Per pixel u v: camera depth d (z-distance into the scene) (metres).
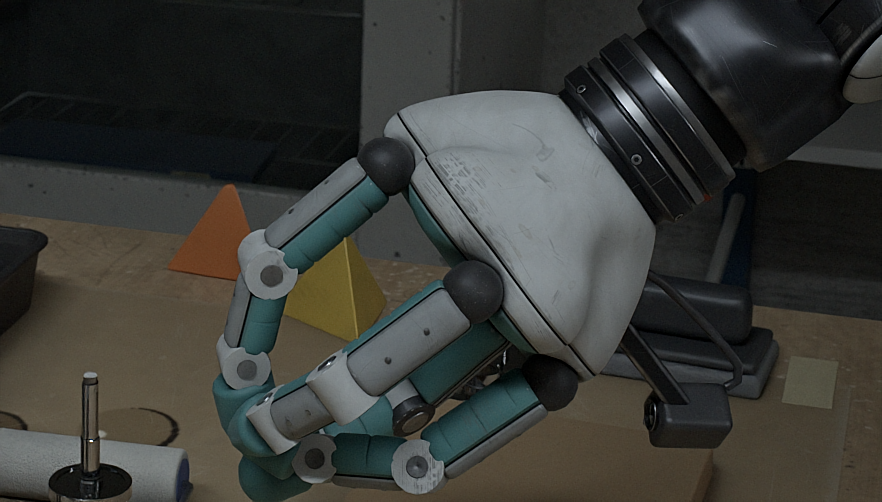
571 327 0.715
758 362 1.141
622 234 0.729
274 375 1.154
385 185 0.737
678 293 0.773
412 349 0.708
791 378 1.160
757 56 0.713
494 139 0.735
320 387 0.713
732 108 0.715
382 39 2.502
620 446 1.041
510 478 1.008
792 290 3.040
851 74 0.723
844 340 1.212
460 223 0.711
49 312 1.231
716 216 3.047
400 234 2.549
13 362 1.166
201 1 2.626
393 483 0.745
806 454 1.076
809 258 3.023
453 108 0.748
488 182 0.714
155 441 1.079
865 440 1.094
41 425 1.094
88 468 0.873
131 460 1.001
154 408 1.114
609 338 0.740
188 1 2.630
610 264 0.731
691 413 0.779
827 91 0.723
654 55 0.737
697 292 1.155
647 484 1.004
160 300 1.249
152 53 3.197
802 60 0.714
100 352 1.179
